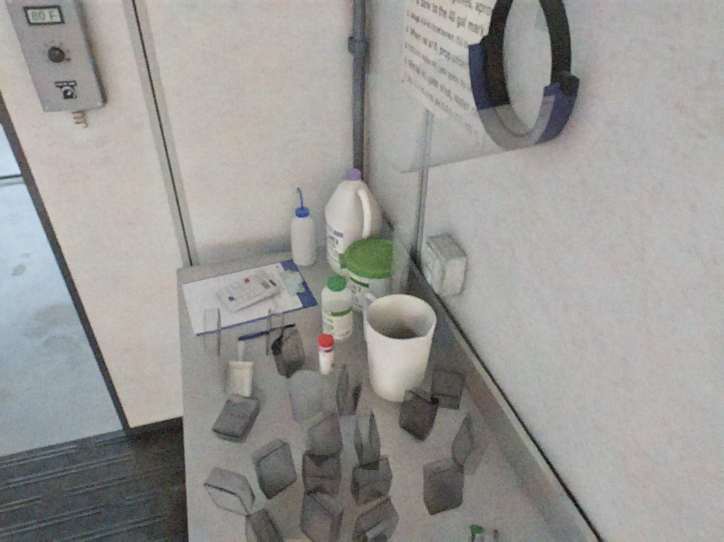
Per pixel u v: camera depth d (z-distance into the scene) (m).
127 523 1.824
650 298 0.662
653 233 0.640
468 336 1.201
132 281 1.726
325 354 1.184
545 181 0.829
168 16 1.333
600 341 0.766
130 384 1.967
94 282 1.689
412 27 1.206
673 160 0.595
